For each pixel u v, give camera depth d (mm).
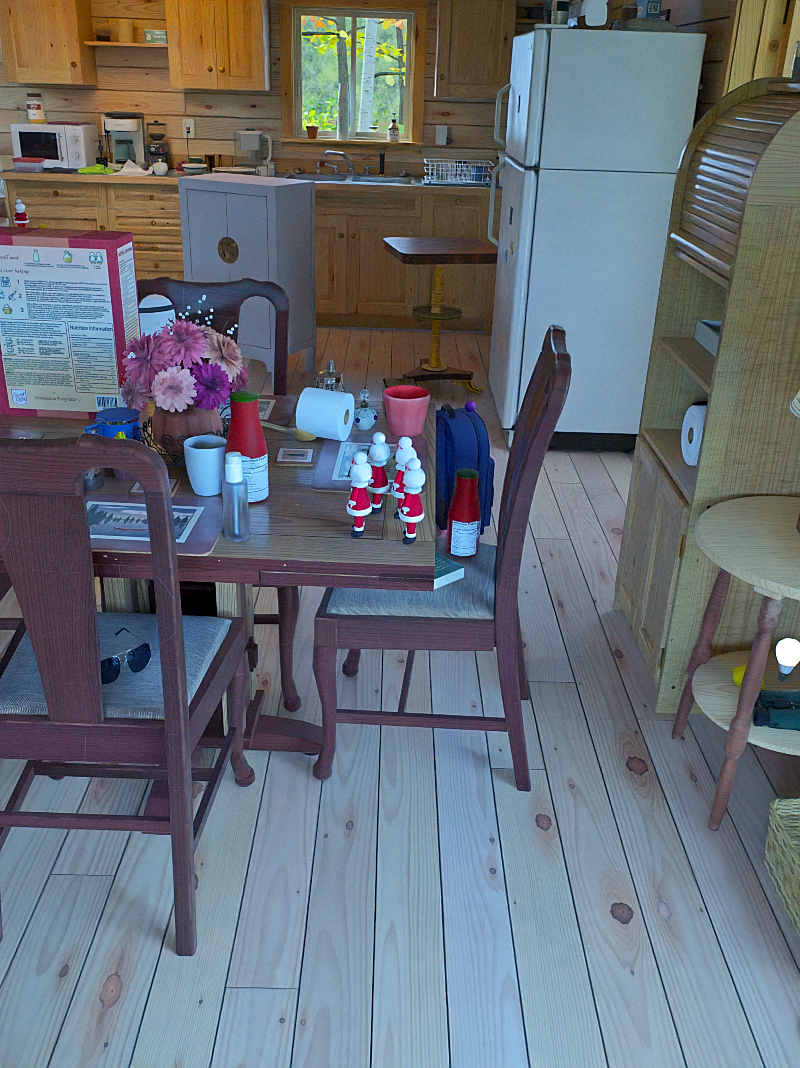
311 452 2093
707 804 2252
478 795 2255
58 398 2251
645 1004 1757
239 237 4883
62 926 1875
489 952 1851
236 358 1958
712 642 2484
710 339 2548
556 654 2820
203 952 1830
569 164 3821
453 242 4978
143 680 1818
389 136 6283
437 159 6140
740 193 2120
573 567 3328
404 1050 1659
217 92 6197
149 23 6028
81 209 5953
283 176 6087
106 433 1981
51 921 1885
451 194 5914
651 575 2642
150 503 1450
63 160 6001
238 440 1801
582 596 3142
